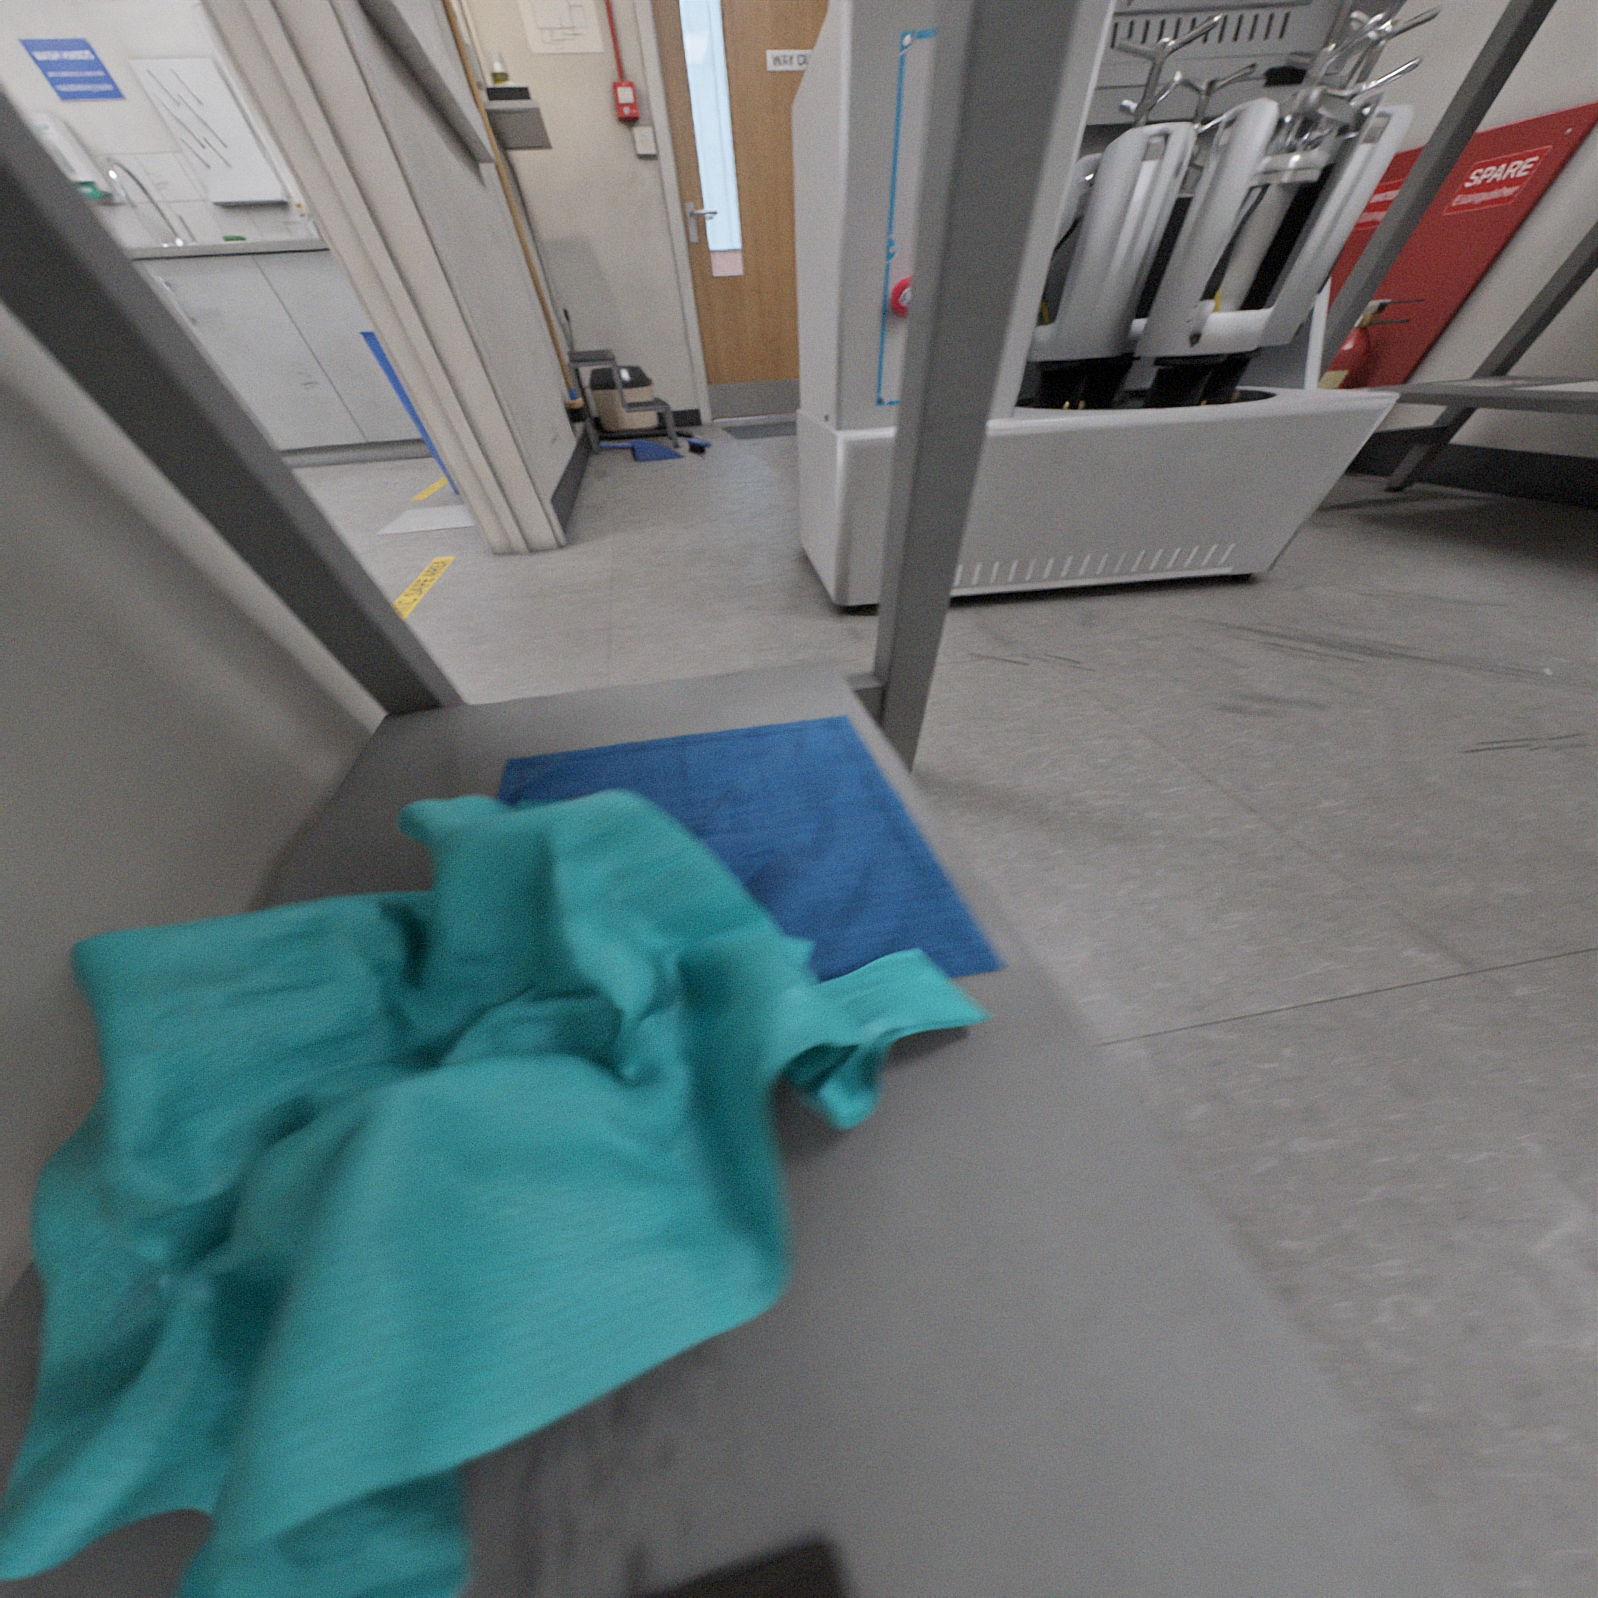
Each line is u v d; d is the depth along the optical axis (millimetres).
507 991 195
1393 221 911
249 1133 140
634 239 2693
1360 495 1330
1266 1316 129
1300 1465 112
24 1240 178
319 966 176
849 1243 144
